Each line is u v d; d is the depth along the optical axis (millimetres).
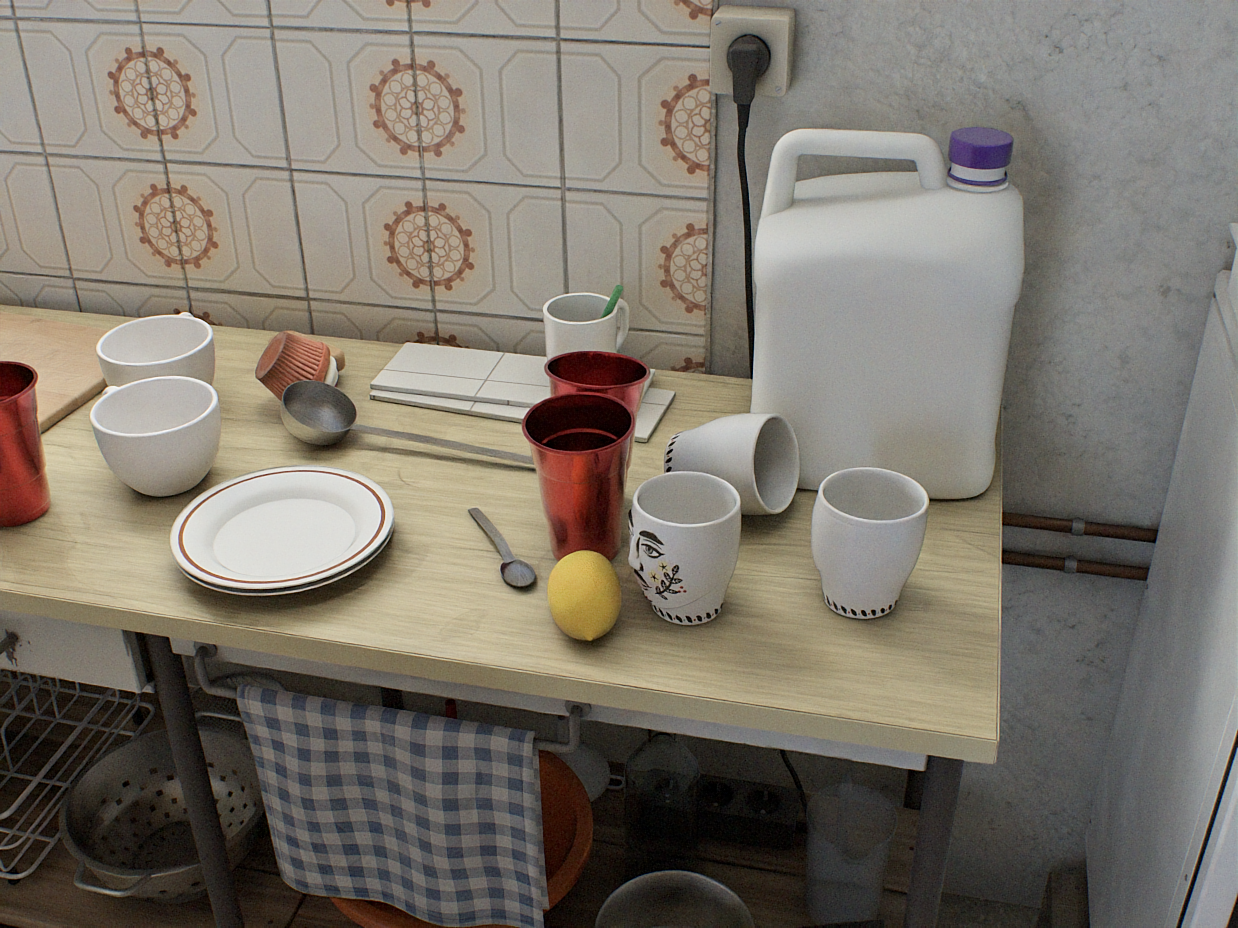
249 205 1513
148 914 1516
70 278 1627
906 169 1329
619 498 1130
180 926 1502
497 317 1514
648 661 1055
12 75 1500
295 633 1089
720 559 1051
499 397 1391
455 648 1071
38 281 1637
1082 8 1215
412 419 1383
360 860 1239
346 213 1490
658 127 1356
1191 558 1250
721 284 1438
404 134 1425
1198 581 1209
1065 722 1621
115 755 1584
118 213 1560
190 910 1521
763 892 1536
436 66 1378
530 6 1324
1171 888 1164
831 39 1282
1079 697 1598
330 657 1089
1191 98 1232
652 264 1434
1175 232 1297
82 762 1617
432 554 1181
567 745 1105
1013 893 1779
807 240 1148
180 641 1176
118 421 1283
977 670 1040
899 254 1128
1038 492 1475
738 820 1578
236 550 1168
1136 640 1486
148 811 1607
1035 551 1513
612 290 1461
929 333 1156
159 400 1303
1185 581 1264
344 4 1368
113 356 1389
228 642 1108
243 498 1224
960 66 1267
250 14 1397
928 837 1081
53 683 1857
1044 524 1469
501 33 1345
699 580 1053
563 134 1385
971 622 1090
